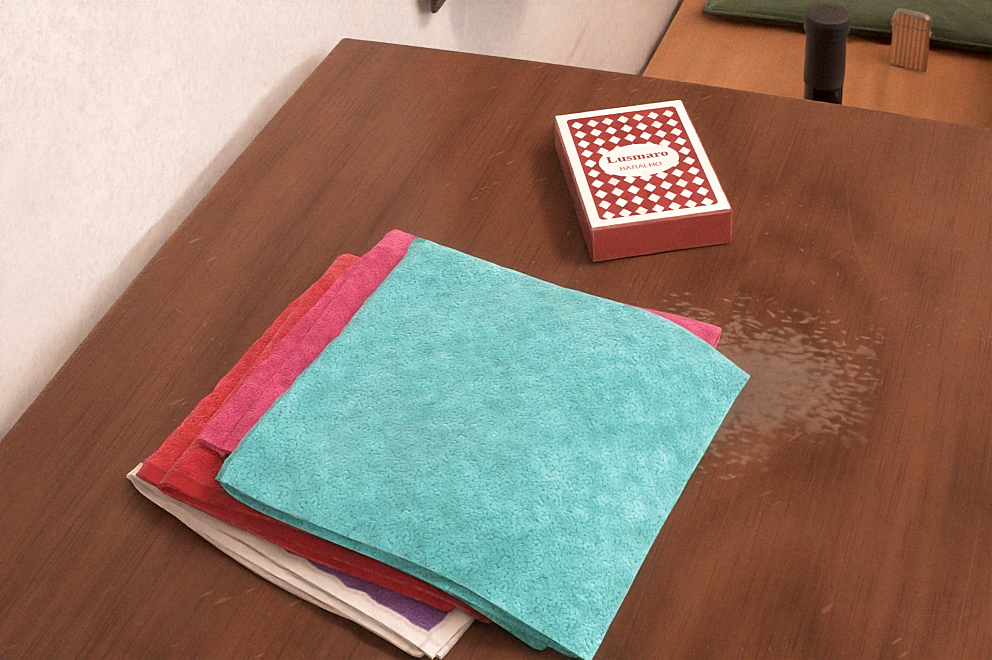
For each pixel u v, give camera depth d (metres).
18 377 0.618
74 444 0.581
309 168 0.720
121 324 0.638
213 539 0.531
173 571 0.527
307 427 0.533
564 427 0.528
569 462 0.518
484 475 0.510
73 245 0.641
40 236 0.616
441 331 0.570
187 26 0.696
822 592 0.498
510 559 0.492
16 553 0.537
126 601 0.517
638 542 0.514
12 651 0.501
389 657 0.491
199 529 0.535
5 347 0.606
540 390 0.541
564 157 0.686
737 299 0.621
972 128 0.709
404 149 0.727
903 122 0.716
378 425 0.533
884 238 0.646
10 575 0.529
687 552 0.517
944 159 0.690
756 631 0.488
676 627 0.492
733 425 0.564
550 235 0.665
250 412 0.548
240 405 0.560
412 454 0.520
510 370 0.550
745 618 0.493
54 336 0.639
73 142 0.626
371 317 0.575
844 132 0.713
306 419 0.536
